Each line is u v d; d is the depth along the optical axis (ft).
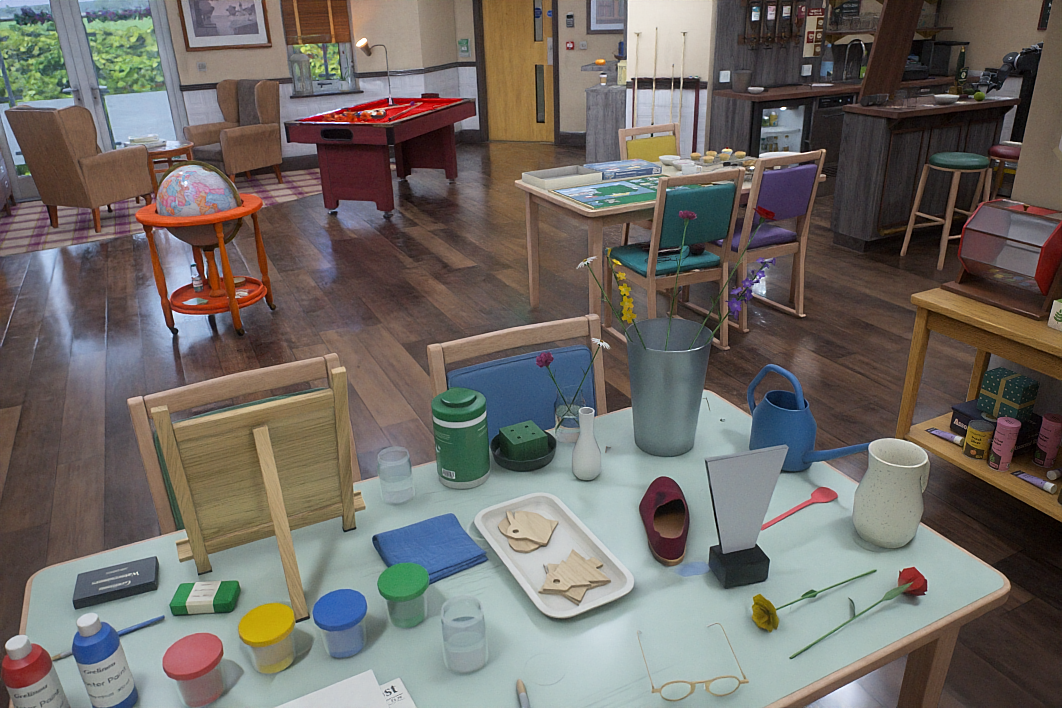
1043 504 7.582
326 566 4.541
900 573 4.186
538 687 3.693
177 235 13.629
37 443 10.838
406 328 14.318
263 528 4.492
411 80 29.323
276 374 5.679
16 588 8.075
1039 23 21.897
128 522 9.088
